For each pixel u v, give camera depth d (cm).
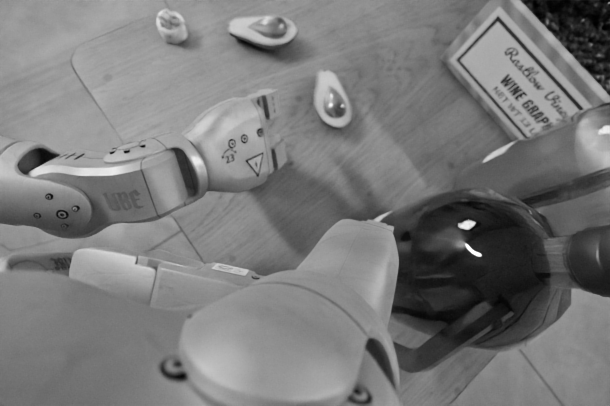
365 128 51.6
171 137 23.3
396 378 8.3
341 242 12.9
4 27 120.5
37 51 120.4
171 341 5.9
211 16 51.9
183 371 5.1
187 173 26.4
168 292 11.8
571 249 17.6
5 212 19.4
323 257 12.0
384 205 48.9
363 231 14.3
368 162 50.2
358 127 51.4
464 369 44.8
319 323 6.3
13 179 19.0
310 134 49.7
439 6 60.9
